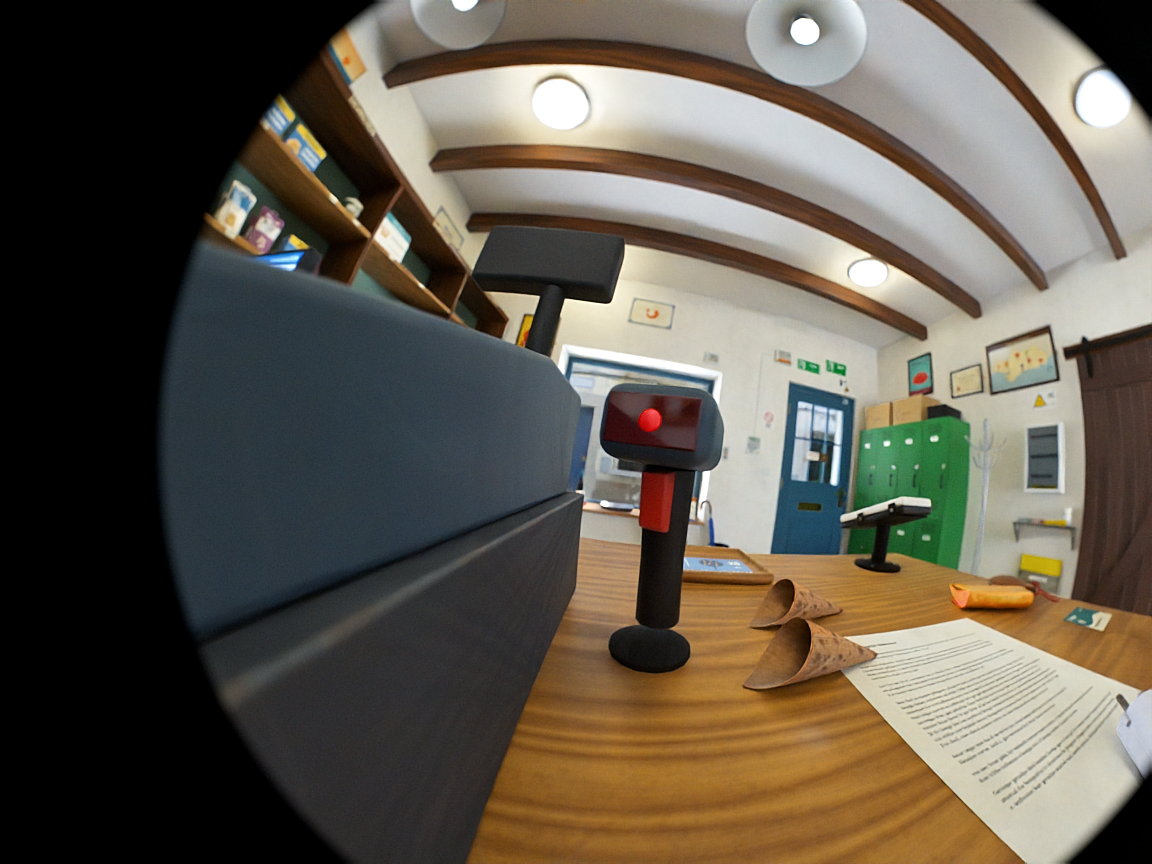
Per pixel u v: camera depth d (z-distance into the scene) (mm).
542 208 1833
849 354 3424
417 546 56
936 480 2154
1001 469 1817
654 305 2912
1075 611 194
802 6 264
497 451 102
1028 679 117
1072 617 183
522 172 1450
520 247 203
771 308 3120
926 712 118
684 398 150
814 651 161
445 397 64
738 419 3036
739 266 2278
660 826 61
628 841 52
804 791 79
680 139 1283
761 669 181
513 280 204
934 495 2150
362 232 683
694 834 59
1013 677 126
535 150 1235
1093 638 130
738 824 64
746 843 55
